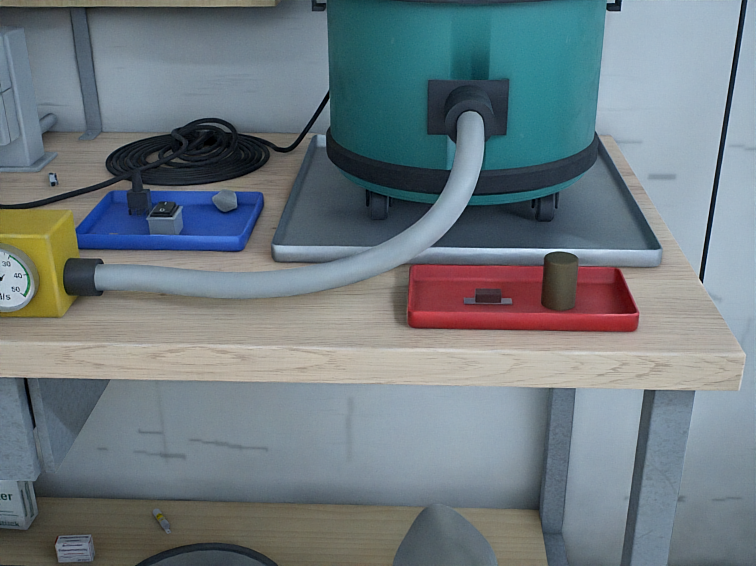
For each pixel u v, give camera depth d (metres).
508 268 0.981
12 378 0.935
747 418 1.696
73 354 0.884
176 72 1.473
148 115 1.505
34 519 1.752
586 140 1.101
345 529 1.720
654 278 0.998
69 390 1.045
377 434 1.750
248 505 1.784
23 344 0.882
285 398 1.726
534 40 0.985
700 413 1.697
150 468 1.810
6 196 1.243
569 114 1.050
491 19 0.964
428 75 0.997
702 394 1.679
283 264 1.038
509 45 0.979
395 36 0.995
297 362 0.876
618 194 1.226
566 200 1.208
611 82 1.447
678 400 0.909
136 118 1.508
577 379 0.869
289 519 1.746
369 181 1.084
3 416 0.956
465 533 1.386
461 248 1.021
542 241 1.086
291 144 1.446
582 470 1.763
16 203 1.219
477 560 1.359
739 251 1.557
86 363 0.888
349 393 1.714
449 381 0.877
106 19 1.442
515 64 0.989
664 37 1.414
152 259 1.053
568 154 1.074
